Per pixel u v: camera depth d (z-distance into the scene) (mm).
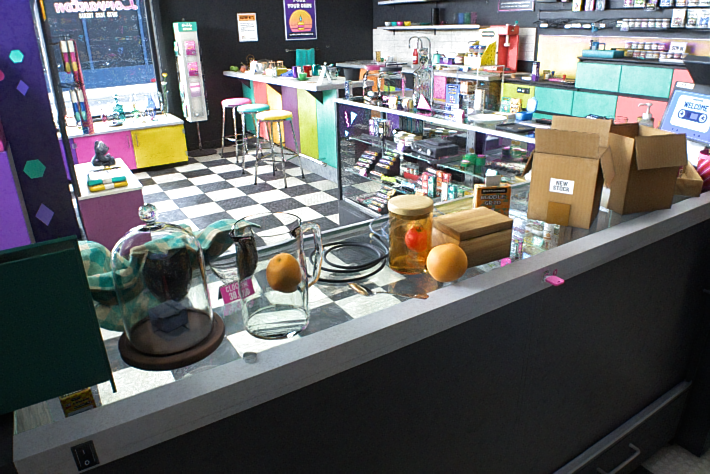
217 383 654
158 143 5351
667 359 1492
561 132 1052
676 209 1211
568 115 4289
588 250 1009
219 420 669
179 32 5521
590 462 1365
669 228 1176
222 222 896
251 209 4188
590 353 1203
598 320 1172
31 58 3182
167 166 5544
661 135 1128
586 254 1009
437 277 880
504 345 966
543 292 981
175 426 627
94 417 596
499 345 957
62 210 3569
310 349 720
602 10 4231
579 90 4144
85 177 3676
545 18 4729
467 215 985
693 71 1647
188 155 6034
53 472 559
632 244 1100
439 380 892
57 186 3503
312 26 6625
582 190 1087
